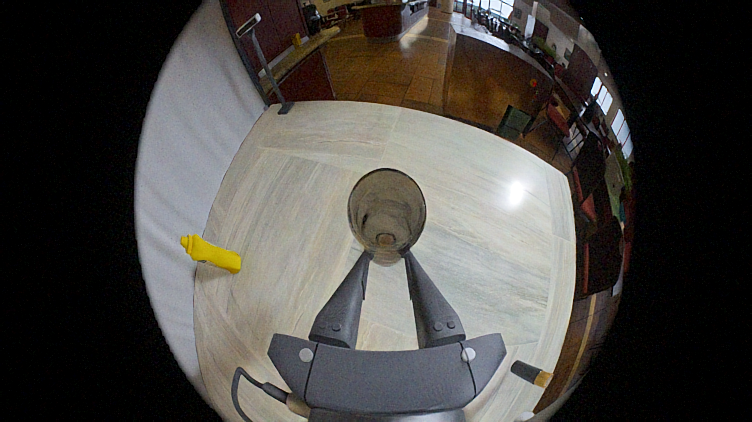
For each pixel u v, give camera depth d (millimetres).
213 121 306
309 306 251
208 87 223
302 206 334
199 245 162
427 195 319
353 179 348
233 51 254
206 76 189
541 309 187
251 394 123
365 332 230
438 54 2307
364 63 2258
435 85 1821
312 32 847
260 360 189
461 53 889
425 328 63
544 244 242
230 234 323
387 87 1851
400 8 2056
